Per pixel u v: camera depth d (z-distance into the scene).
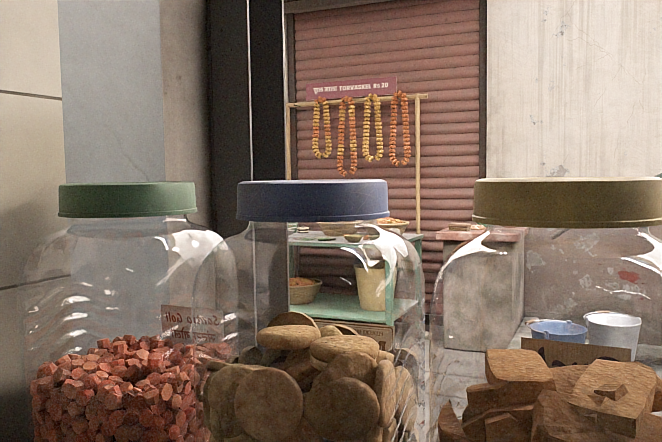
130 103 0.598
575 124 3.803
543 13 3.829
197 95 0.696
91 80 0.552
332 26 4.494
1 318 0.463
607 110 3.723
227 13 0.692
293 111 4.634
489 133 4.020
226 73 0.698
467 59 4.099
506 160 3.990
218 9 0.696
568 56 3.789
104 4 0.565
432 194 4.267
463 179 4.182
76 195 0.426
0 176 0.461
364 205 0.369
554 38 3.814
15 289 0.474
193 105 0.689
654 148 3.635
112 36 0.575
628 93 3.669
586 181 0.293
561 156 3.850
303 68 4.600
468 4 4.067
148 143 0.623
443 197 4.240
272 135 0.773
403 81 4.299
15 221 0.473
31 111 0.484
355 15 4.406
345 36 4.455
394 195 4.381
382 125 4.389
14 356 0.474
